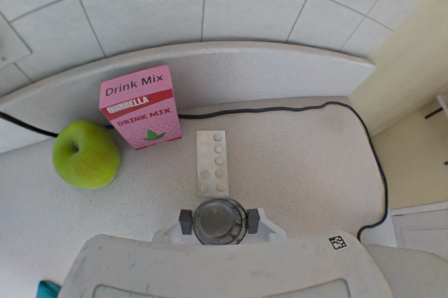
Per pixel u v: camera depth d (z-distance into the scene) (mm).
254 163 223
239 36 169
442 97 500
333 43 193
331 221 209
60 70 127
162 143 214
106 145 152
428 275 75
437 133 631
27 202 146
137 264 80
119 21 112
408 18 135
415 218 800
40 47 93
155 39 146
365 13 139
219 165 213
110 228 166
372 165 257
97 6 91
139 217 178
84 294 54
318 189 223
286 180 221
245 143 231
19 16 60
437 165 646
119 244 91
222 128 234
